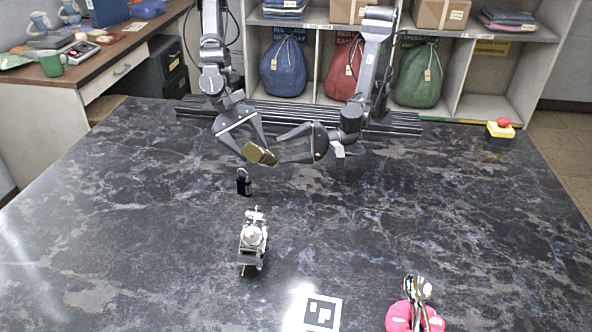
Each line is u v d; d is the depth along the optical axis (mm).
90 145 1242
